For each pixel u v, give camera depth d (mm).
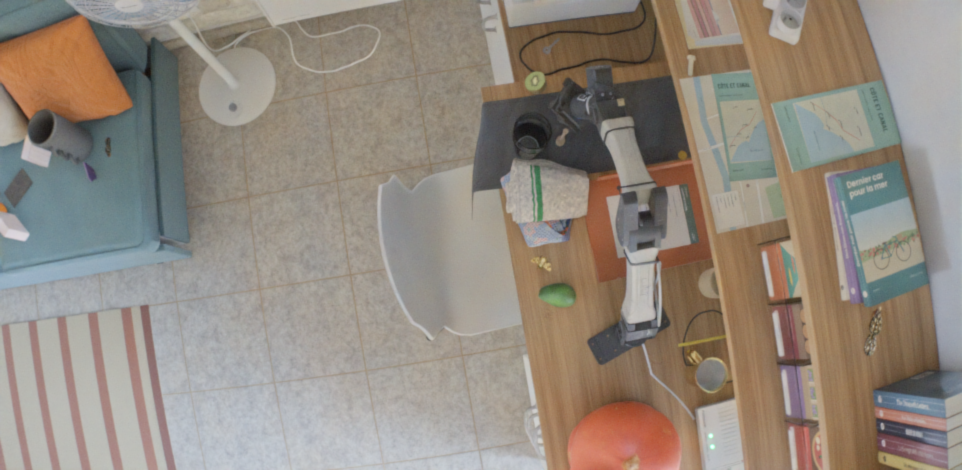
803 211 874
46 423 2277
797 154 883
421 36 2511
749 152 1231
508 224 1649
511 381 2324
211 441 2285
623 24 1864
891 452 786
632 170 1323
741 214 1217
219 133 2457
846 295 843
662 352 1602
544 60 1847
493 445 2290
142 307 2352
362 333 2349
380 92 2478
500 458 2283
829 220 873
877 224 811
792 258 1110
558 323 1613
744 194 1223
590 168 1668
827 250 866
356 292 2370
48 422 2278
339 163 2438
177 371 2323
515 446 2290
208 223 2406
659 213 1306
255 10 2401
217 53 2505
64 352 2323
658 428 1402
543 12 1782
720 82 1252
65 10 1708
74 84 1839
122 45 1995
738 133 1236
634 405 1423
